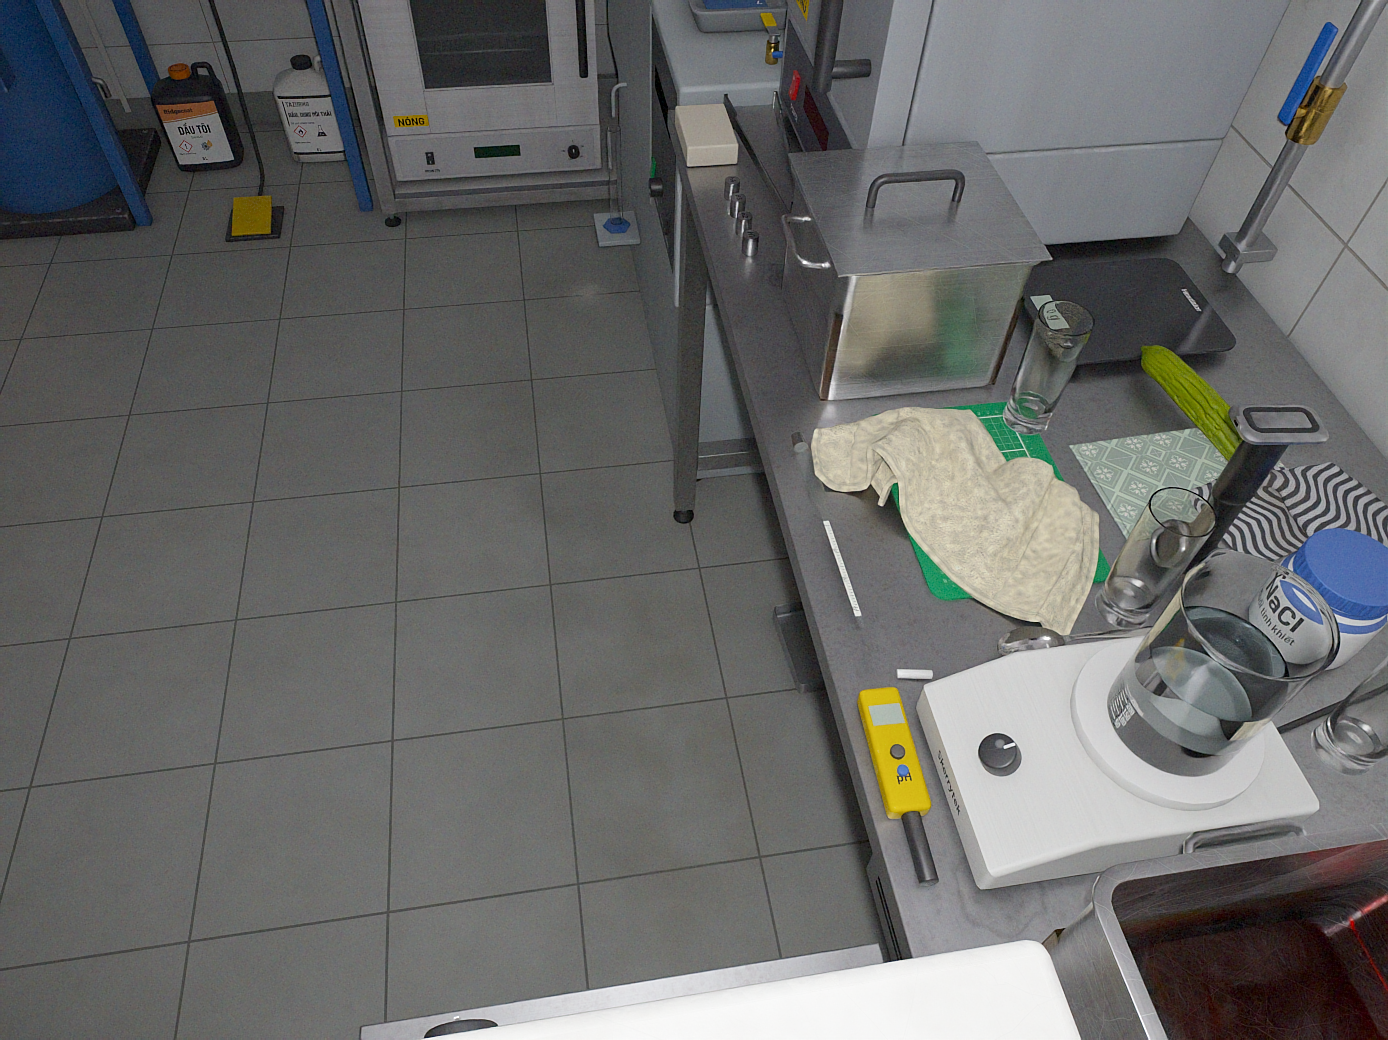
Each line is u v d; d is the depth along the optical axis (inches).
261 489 83.63
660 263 80.49
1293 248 45.17
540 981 59.86
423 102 98.73
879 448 37.38
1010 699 30.39
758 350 44.14
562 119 102.35
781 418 41.49
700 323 66.46
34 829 64.88
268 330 96.31
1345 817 31.06
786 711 71.77
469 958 60.58
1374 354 41.38
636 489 84.74
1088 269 47.36
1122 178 46.21
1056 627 34.97
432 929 61.59
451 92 98.41
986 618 35.42
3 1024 57.62
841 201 39.66
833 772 68.89
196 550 79.44
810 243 40.73
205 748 68.77
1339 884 26.33
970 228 38.73
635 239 93.23
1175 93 43.20
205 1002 58.64
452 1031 16.52
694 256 62.24
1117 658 30.43
